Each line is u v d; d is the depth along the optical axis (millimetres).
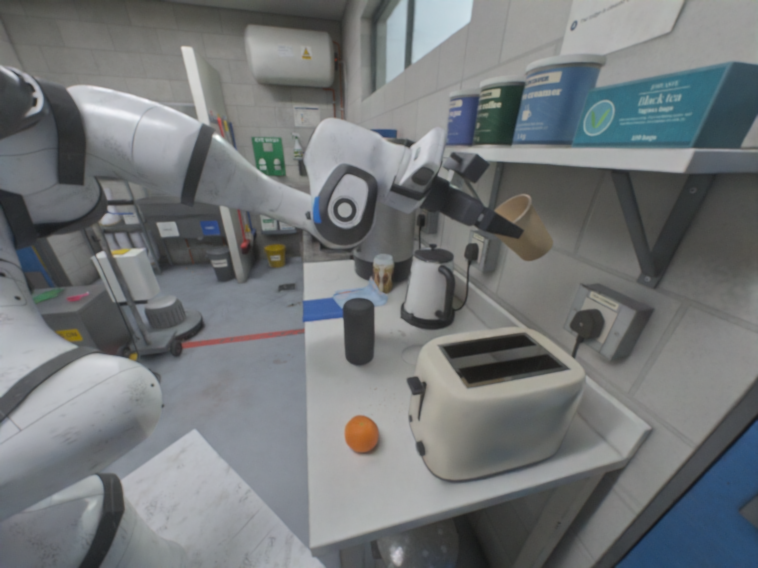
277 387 1807
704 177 378
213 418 1595
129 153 332
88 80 2711
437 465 449
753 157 263
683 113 279
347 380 665
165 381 1841
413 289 846
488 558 1042
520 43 668
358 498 441
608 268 519
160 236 3154
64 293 1908
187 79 2872
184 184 357
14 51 2513
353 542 406
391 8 1774
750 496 369
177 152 338
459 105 670
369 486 457
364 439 484
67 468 238
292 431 1529
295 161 3435
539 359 471
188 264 3662
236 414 1621
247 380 1858
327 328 855
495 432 411
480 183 872
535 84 444
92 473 261
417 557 773
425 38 1364
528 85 458
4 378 230
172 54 2764
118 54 2679
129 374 280
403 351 763
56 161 320
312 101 3201
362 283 1143
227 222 2859
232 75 2939
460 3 1061
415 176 377
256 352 2112
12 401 225
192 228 3192
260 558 437
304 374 1914
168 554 398
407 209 431
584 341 532
